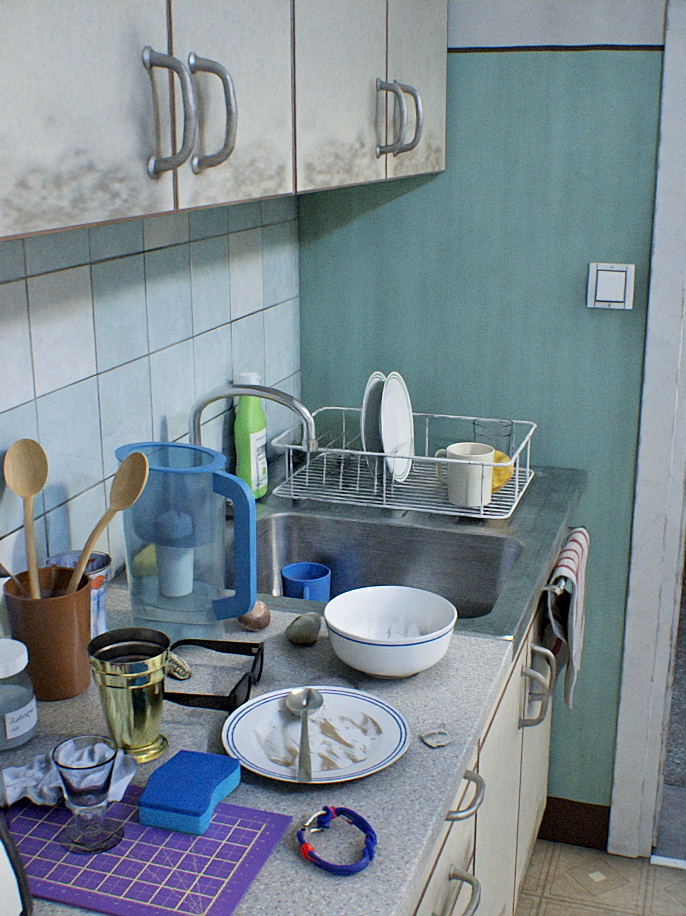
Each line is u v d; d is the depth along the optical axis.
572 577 1.901
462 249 2.167
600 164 2.046
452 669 1.379
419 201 2.168
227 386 1.724
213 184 1.167
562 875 2.336
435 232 2.175
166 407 1.775
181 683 1.346
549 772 2.407
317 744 1.202
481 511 1.890
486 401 2.233
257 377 1.975
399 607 1.447
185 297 1.805
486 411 2.238
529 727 2.016
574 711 2.351
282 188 1.349
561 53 2.016
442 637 1.326
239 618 1.475
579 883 2.310
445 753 1.193
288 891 0.975
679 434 2.132
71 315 1.489
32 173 0.860
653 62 1.972
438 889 1.336
